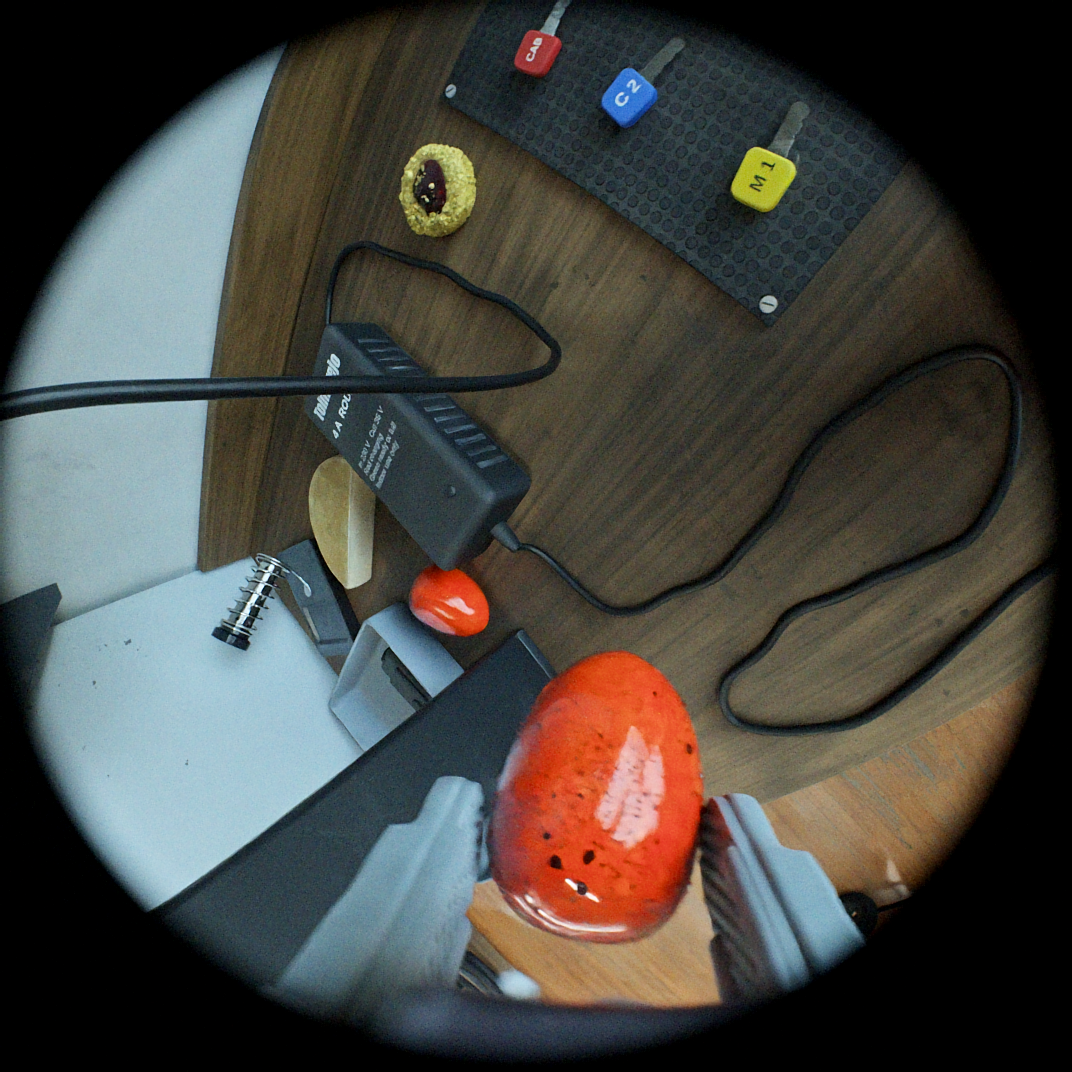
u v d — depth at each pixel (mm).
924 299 179
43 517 389
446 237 308
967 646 207
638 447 278
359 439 341
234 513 564
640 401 269
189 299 362
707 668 297
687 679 308
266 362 437
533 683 351
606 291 260
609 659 119
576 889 87
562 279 272
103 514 447
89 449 385
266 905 189
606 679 111
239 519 580
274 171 308
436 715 294
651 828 91
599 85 220
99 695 459
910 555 213
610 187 236
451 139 282
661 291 244
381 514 442
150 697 489
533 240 274
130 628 523
